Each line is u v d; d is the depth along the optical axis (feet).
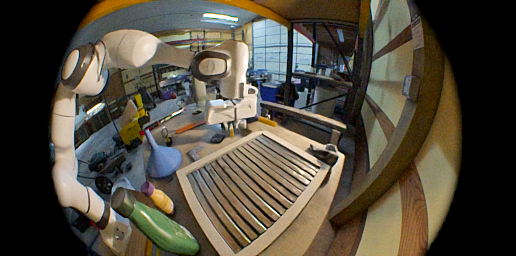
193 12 10.661
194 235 0.557
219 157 1.156
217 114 1.261
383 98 2.456
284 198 0.786
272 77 12.738
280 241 0.559
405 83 0.604
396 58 1.193
